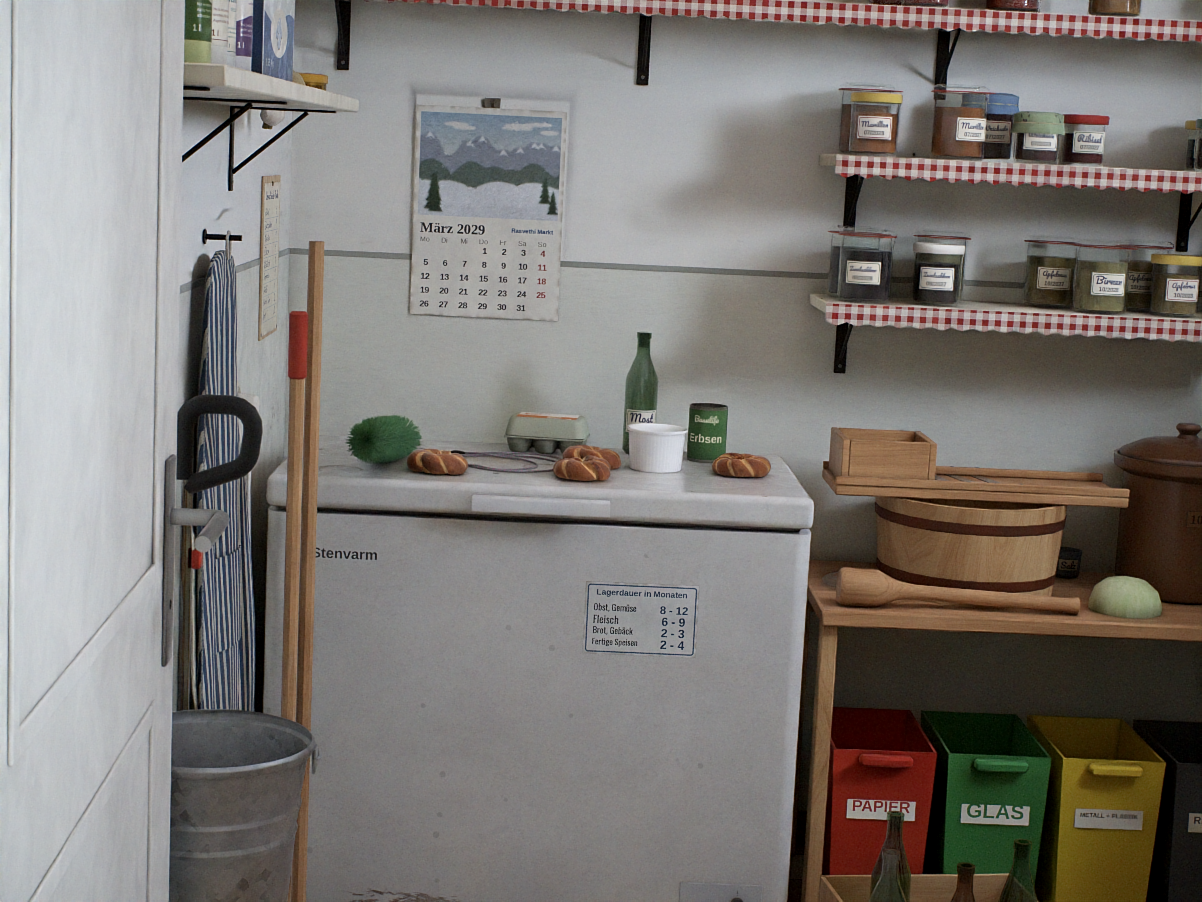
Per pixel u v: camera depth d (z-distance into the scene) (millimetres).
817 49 4021
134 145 1746
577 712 3574
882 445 3813
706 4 3748
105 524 1681
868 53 4024
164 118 1874
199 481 2640
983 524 3743
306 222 4053
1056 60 4032
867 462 3818
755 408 4122
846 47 4021
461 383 4104
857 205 4067
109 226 1646
